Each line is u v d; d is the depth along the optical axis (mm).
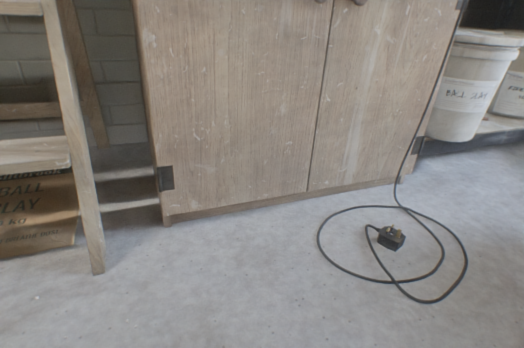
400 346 540
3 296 578
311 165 826
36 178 931
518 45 897
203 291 615
